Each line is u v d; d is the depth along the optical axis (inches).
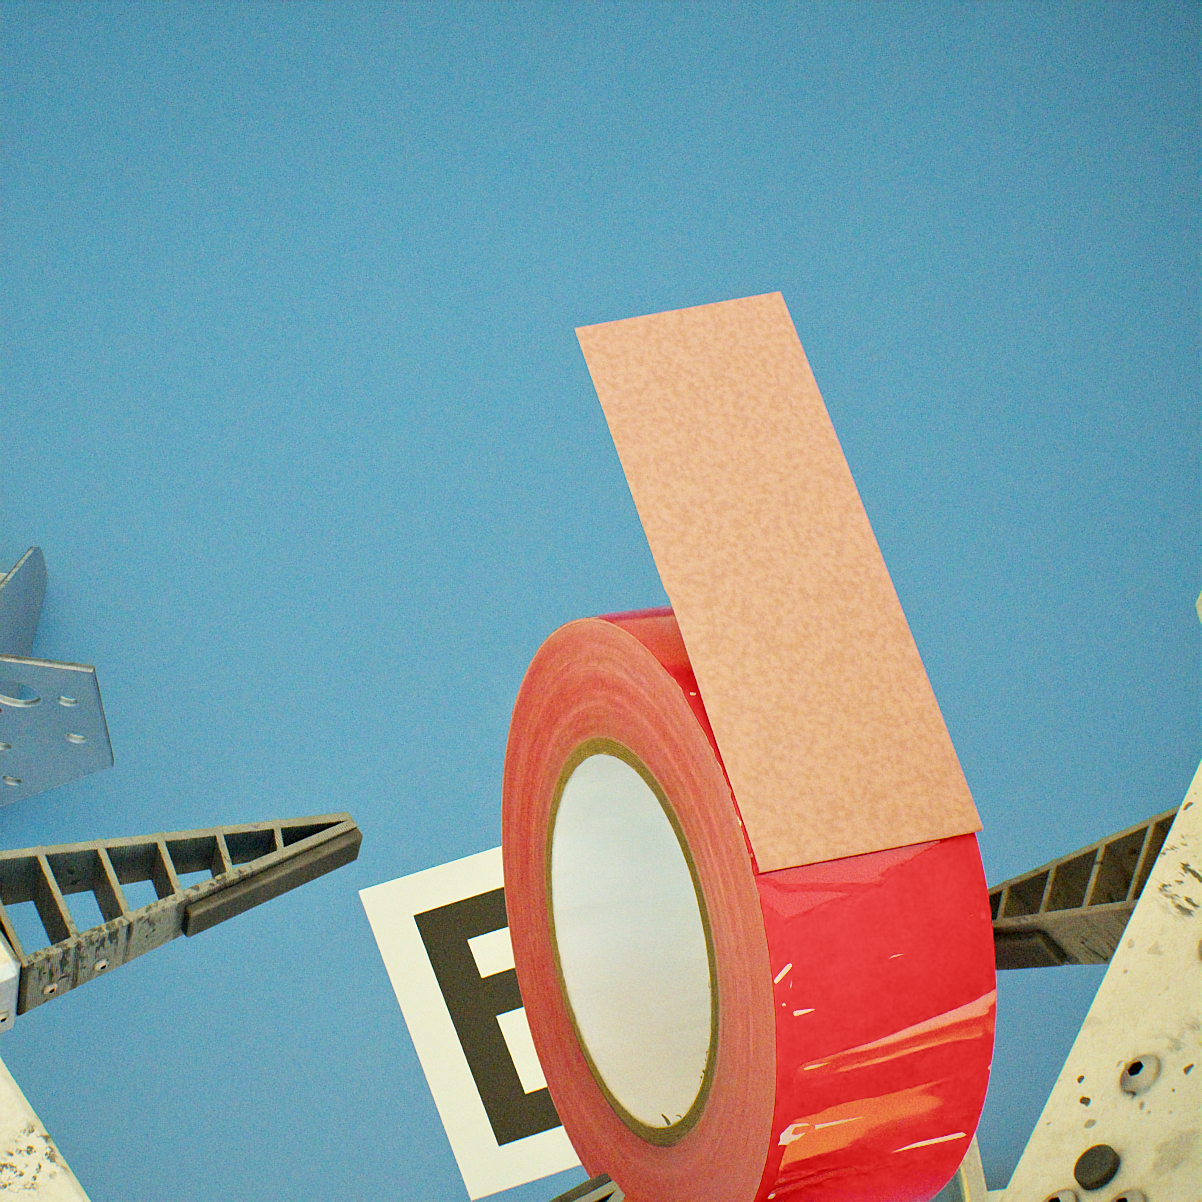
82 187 36.01
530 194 35.98
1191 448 34.29
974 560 33.54
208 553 33.52
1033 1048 30.68
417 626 33.08
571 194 35.99
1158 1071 14.56
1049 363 34.85
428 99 36.69
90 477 34.00
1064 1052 30.65
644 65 36.98
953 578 33.42
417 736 32.42
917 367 34.81
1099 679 32.80
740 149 36.35
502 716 32.55
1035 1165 14.73
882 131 36.51
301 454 34.16
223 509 33.80
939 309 35.21
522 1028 30.77
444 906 31.44
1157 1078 14.55
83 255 35.51
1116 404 34.58
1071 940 17.85
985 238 35.73
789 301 35.25
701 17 37.37
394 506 33.83
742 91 36.79
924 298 35.29
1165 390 34.68
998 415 34.49
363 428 34.34
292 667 32.83
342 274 35.39
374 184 36.04
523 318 35.10
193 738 32.39
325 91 36.74
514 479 34.02
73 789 32.08
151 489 33.92
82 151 36.28
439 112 36.59
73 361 34.77
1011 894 18.36
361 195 35.96
